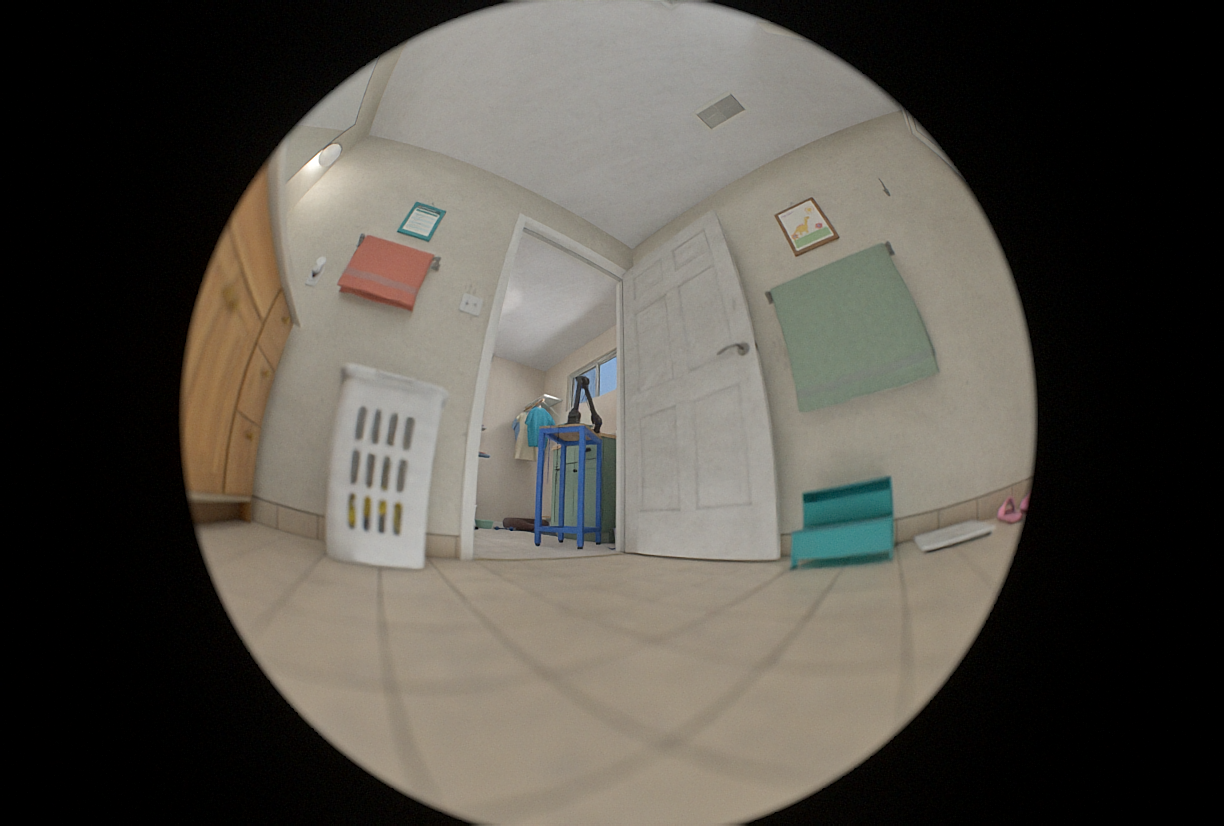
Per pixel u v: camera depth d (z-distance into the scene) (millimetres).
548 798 83
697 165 1645
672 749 147
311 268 846
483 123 1246
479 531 2857
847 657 222
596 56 841
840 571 668
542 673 303
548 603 651
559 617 552
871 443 949
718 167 1632
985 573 177
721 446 1367
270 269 409
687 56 792
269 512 604
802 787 54
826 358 1096
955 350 642
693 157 1582
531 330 3808
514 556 1403
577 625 509
